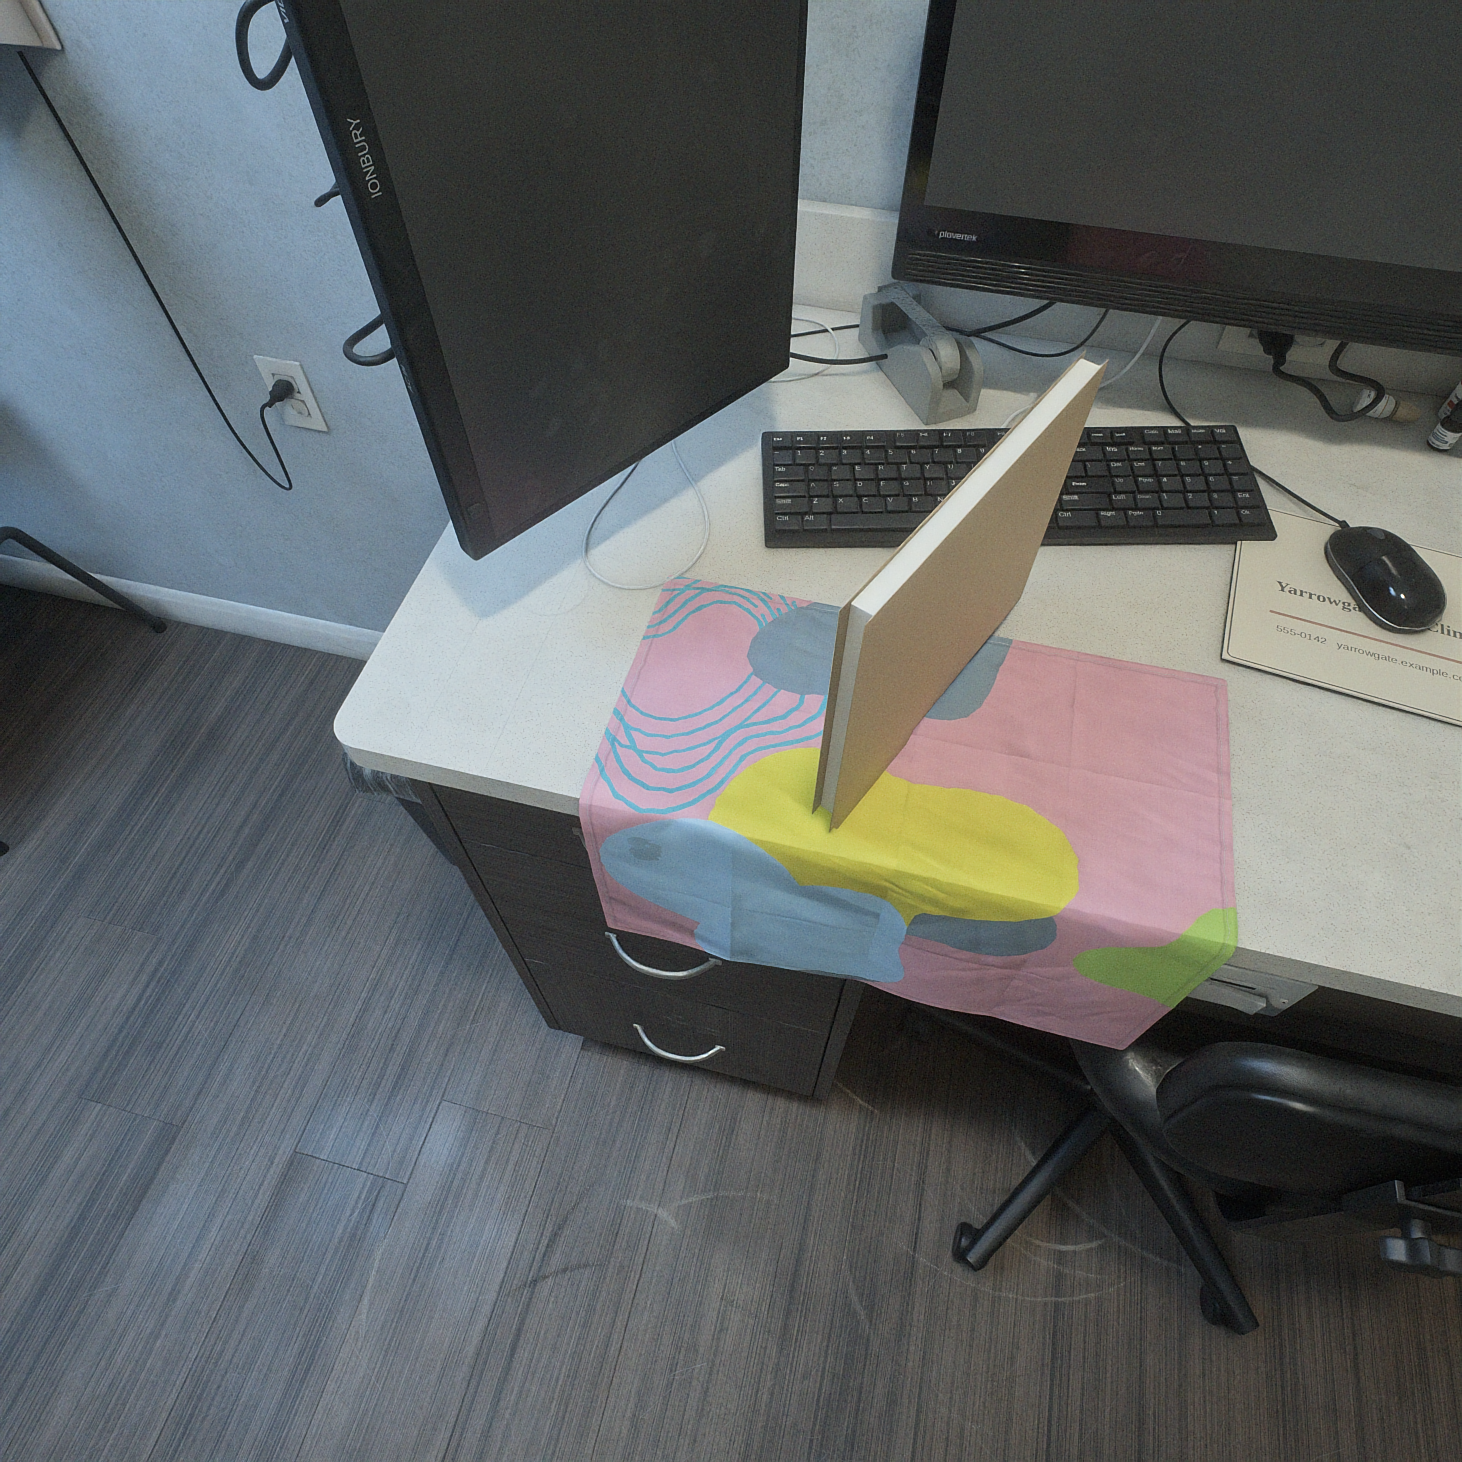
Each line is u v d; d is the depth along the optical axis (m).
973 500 0.528
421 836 1.685
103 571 1.898
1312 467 0.883
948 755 0.710
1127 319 0.952
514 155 0.517
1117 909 0.640
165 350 1.353
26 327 1.386
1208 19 0.616
